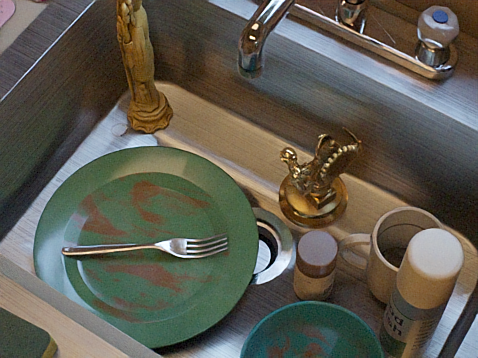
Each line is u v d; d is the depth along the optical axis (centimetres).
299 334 98.5
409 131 99.7
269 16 76.3
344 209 108.4
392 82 96.7
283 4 77.2
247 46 76.2
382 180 109.1
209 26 106.7
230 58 108.9
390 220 99.3
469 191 101.0
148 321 101.0
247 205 107.6
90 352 81.6
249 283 104.5
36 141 106.2
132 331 100.0
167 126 116.3
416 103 95.7
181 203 109.8
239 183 111.6
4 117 98.7
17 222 109.4
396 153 103.8
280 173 112.2
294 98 107.4
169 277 104.7
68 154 113.8
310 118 108.5
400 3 103.1
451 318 101.5
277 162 113.1
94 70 110.6
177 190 110.5
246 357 94.0
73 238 107.2
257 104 112.6
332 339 98.2
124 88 118.5
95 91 112.9
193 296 103.1
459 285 103.6
